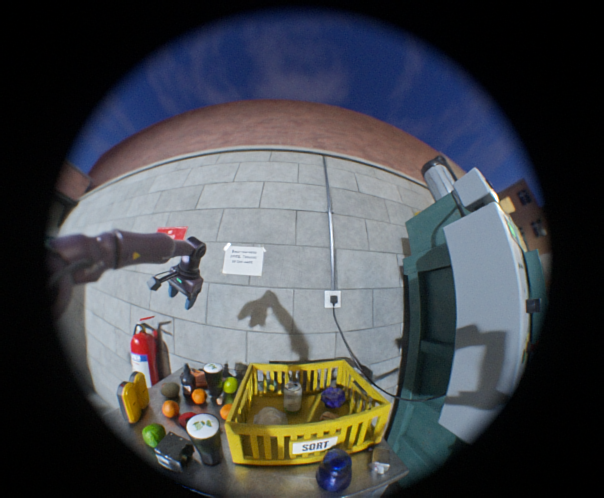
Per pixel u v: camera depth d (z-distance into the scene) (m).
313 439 0.151
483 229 0.141
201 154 0.813
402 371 0.562
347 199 0.816
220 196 0.738
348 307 0.644
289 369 0.431
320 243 0.716
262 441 0.180
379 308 0.656
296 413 0.303
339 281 0.674
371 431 0.186
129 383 0.131
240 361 0.527
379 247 0.750
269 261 0.667
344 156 0.906
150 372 0.335
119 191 0.685
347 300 0.653
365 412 0.182
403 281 0.711
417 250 0.571
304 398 0.385
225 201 0.732
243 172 0.802
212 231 0.677
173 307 0.548
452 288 0.382
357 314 0.639
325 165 0.858
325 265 0.689
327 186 0.801
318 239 0.721
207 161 0.817
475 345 0.125
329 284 0.666
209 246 0.654
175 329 0.520
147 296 0.535
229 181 0.774
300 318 0.612
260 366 0.421
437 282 0.467
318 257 0.696
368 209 0.815
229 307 0.591
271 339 0.573
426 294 0.525
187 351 0.499
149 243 0.137
